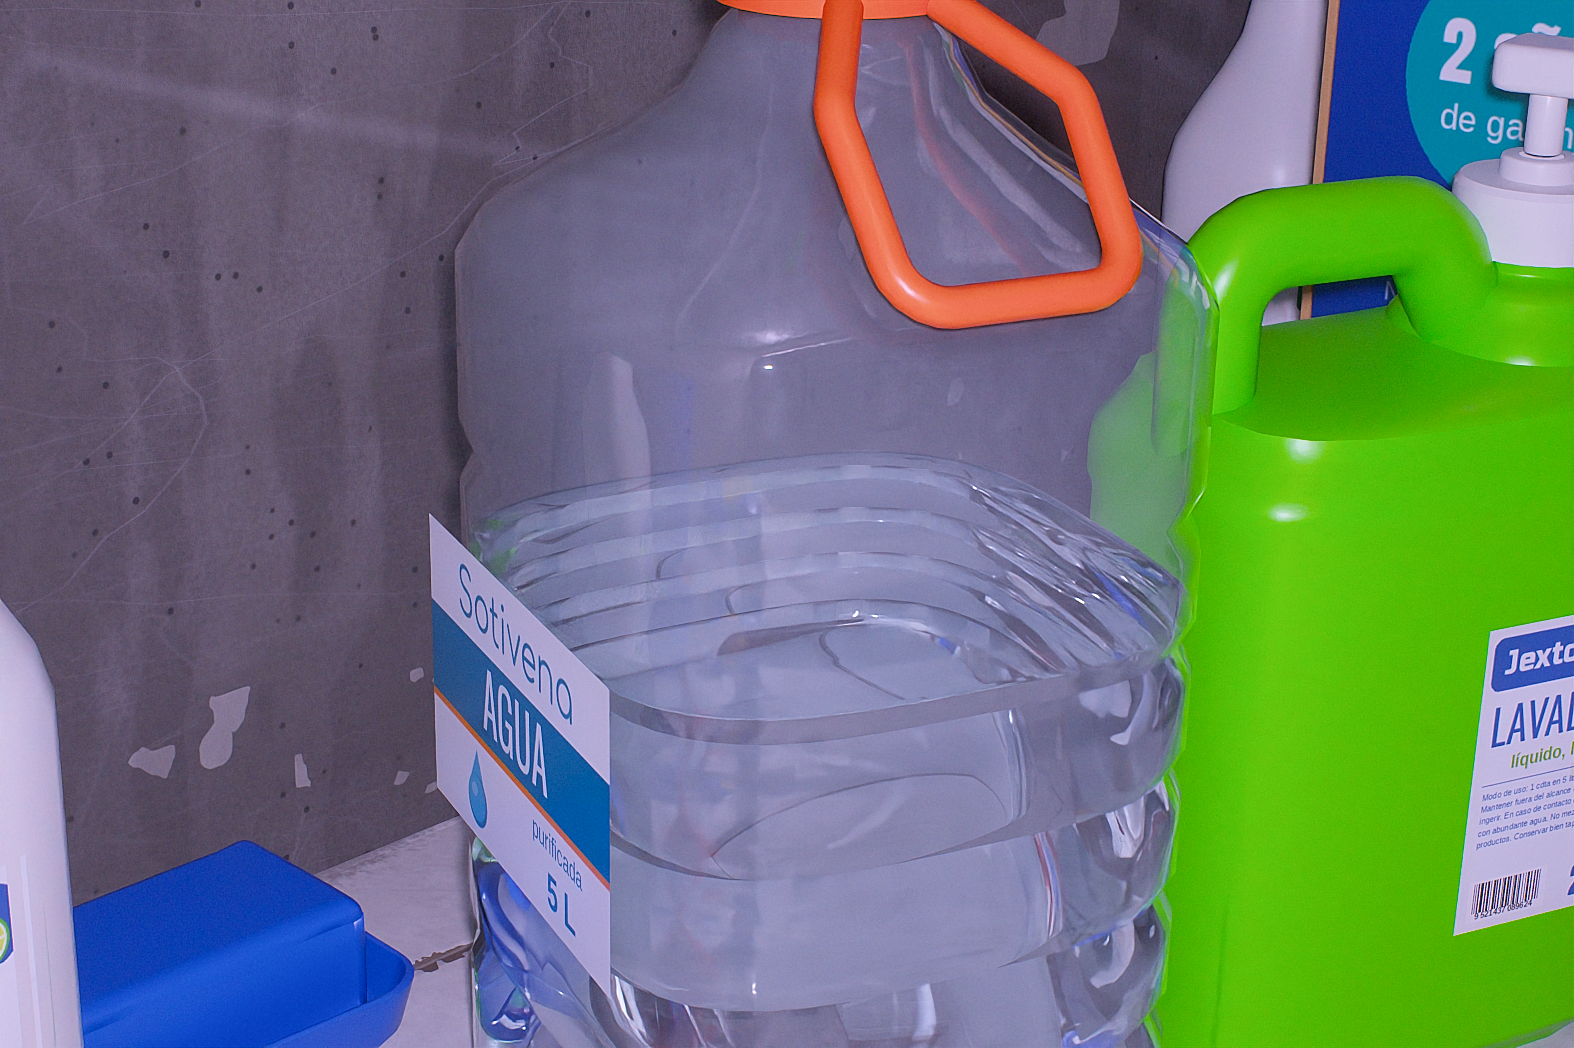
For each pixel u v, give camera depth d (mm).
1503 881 756
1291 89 1037
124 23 744
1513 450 708
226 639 826
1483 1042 774
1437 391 714
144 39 750
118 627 796
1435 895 747
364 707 874
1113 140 1087
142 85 753
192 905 767
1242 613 701
